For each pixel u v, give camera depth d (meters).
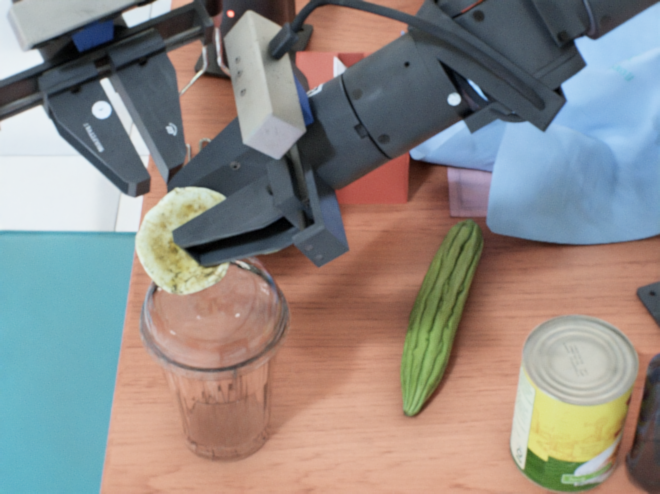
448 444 1.005
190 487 0.982
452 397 1.034
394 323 1.084
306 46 1.315
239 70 0.768
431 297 1.051
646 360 1.056
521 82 0.738
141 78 0.861
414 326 1.039
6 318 1.482
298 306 1.097
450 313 1.047
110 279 1.520
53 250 1.549
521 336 1.074
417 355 1.022
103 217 2.226
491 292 1.105
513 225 1.123
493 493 0.977
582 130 1.200
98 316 1.485
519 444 0.972
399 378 1.047
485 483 0.982
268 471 0.991
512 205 1.122
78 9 0.807
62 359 1.444
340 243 0.763
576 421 0.916
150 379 1.049
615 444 0.955
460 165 1.185
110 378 1.429
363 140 0.777
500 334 1.075
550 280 1.113
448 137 1.222
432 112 0.768
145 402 1.034
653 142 1.185
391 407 1.029
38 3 0.801
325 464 0.995
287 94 0.753
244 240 0.816
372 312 1.092
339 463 0.995
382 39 1.325
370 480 0.985
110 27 0.845
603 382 0.916
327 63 1.207
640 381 1.043
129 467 0.994
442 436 1.010
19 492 1.328
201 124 1.245
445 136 1.224
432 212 1.166
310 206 0.778
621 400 0.914
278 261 1.130
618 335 0.944
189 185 0.835
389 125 0.772
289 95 0.753
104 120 0.848
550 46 0.750
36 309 1.492
